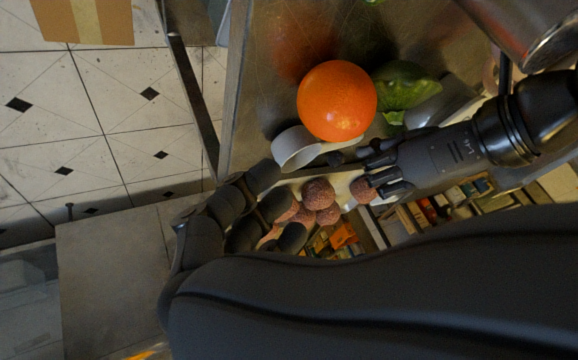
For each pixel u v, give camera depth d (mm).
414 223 2330
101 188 1724
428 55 353
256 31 238
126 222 1700
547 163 808
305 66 291
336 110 255
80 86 1161
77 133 1340
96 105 1258
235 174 116
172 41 864
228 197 104
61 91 1148
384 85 299
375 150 340
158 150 1639
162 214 1775
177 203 1832
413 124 430
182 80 797
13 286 1792
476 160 277
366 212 2840
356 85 255
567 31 177
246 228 115
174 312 50
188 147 1716
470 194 2756
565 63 332
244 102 300
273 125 351
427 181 299
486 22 206
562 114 216
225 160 395
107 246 1612
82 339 1383
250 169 116
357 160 535
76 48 1040
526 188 3809
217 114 1581
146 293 1543
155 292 1555
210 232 83
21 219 1682
